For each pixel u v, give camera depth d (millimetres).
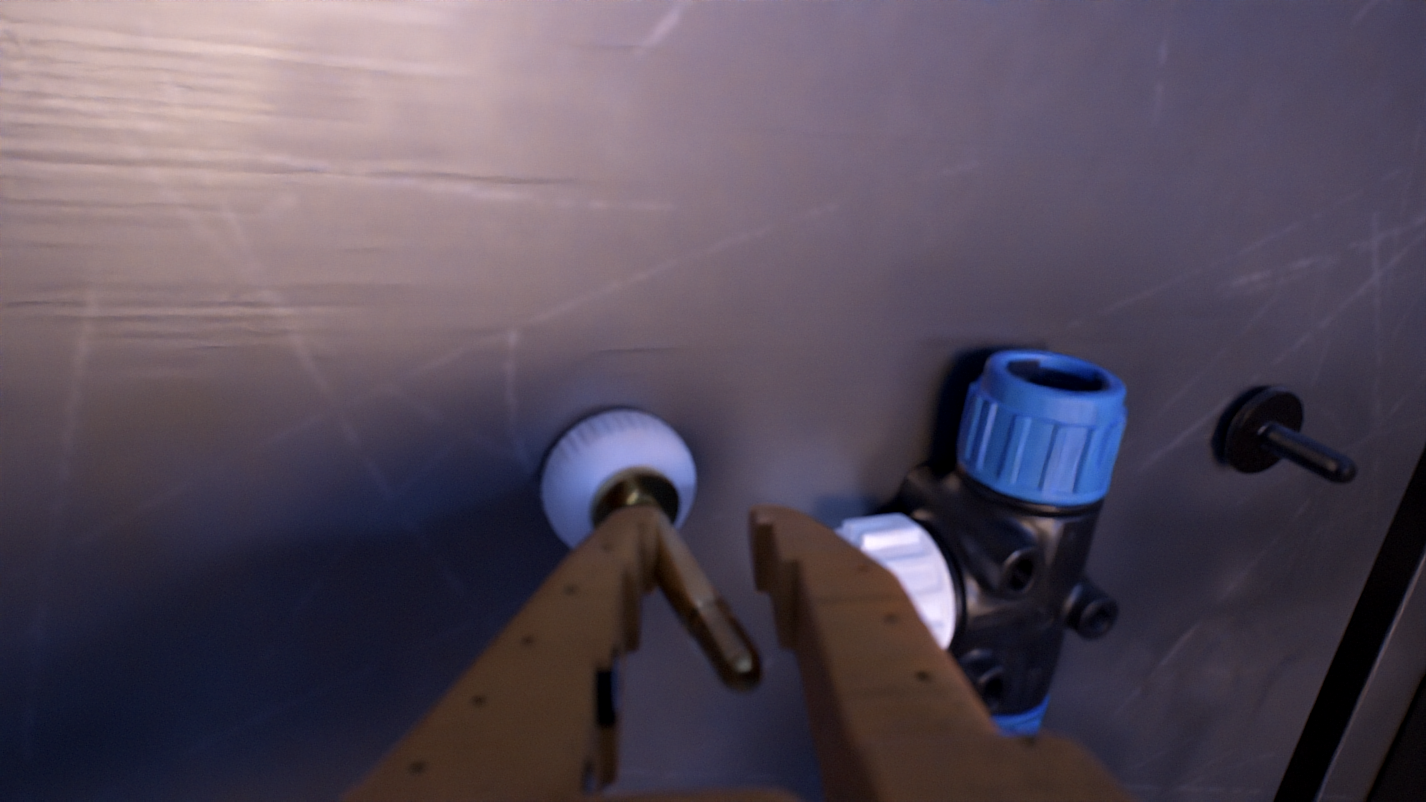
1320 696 293
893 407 179
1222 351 206
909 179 161
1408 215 210
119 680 145
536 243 142
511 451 154
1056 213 176
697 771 196
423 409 145
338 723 161
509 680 103
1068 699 233
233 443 137
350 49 124
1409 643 280
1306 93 186
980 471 171
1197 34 172
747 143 148
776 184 153
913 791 74
